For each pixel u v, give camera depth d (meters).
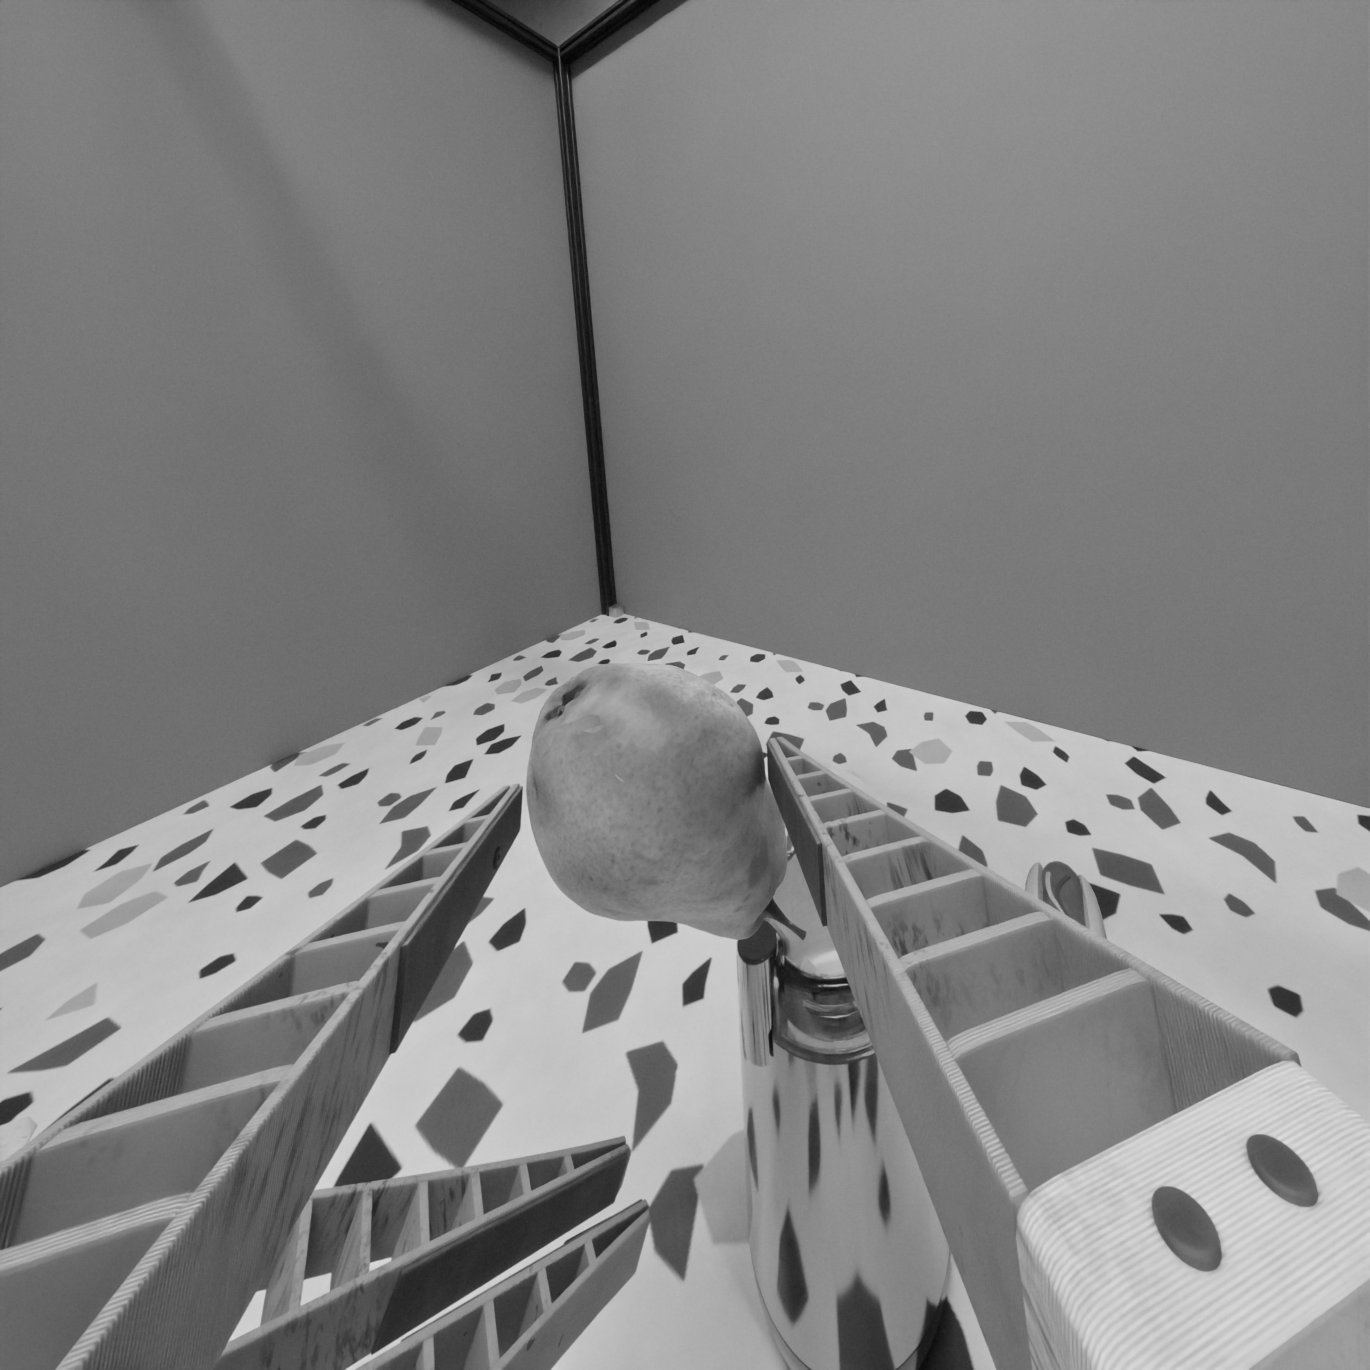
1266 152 0.385
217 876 0.386
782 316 0.635
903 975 0.062
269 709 0.516
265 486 0.517
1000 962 0.067
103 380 0.433
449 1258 0.119
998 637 0.525
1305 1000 0.268
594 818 0.112
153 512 0.455
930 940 0.076
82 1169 0.050
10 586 0.394
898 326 0.554
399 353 0.620
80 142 0.426
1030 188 0.473
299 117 0.545
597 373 0.845
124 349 0.443
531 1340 0.110
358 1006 0.065
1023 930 0.068
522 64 0.764
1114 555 0.462
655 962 0.306
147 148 0.456
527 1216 0.130
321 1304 0.105
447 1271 0.119
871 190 0.558
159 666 0.456
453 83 0.679
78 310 0.423
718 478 0.718
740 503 0.700
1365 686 0.381
